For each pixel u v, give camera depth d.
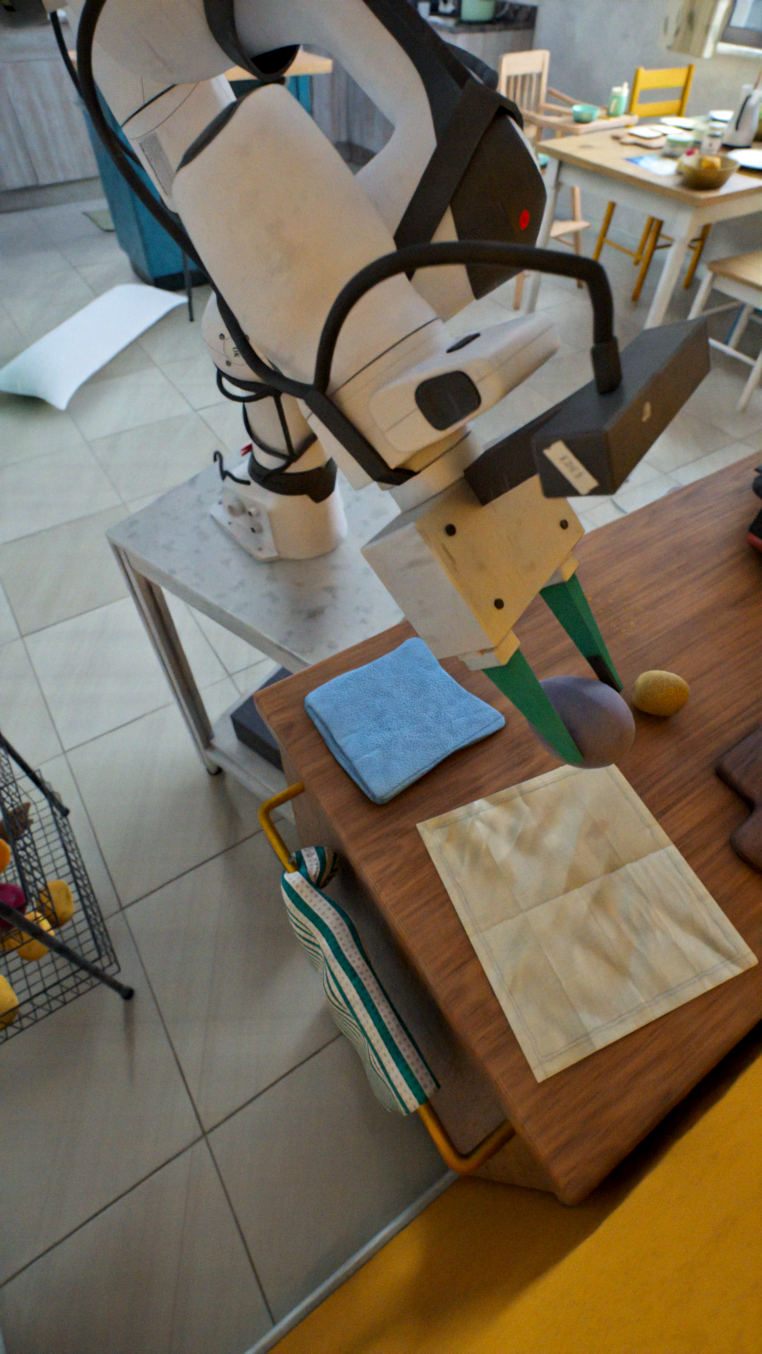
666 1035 0.440
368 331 0.291
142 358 2.881
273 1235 1.009
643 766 0.577
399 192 0.334
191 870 1.384
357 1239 1.008
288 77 2.846
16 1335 0.934
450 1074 0.615
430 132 0.327
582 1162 0.395
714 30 2.946
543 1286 0.361
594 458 0.223
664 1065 0.429
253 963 1.264
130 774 1.529
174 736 1.600
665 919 0.489
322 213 0.276
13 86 3.672
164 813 1.466
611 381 0.241
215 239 0.287
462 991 0.455
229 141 0.269
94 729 1.608
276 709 0.610
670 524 0.802
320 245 0.278
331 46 0.361
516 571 0.341
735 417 2.644
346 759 0.567
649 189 2.260
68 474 2.304
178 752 1.570
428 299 0.364
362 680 0.614
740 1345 0.201
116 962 1.165
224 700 1.674
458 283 0.361
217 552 0.927
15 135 3.814
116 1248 0.996
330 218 0.277
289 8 0.354
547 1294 0.347
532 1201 0.545
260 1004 1.218
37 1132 1.087
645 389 0.237
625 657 0.660
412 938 0.478
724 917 0.491
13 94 3.694
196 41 0.373
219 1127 1.096
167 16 0.357
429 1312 0.480
